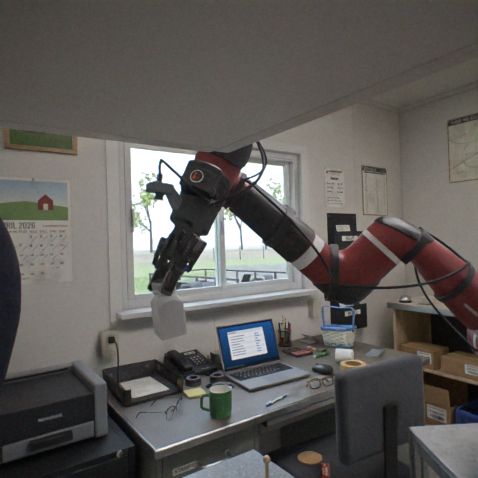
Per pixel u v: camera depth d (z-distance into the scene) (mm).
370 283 870
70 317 1784
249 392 1655
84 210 1835
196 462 1324
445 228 2952
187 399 1601
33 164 1722
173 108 249
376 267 855
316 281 890
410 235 836
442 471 1035
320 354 2131
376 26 161
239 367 1891
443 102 2950
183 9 145
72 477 1194
